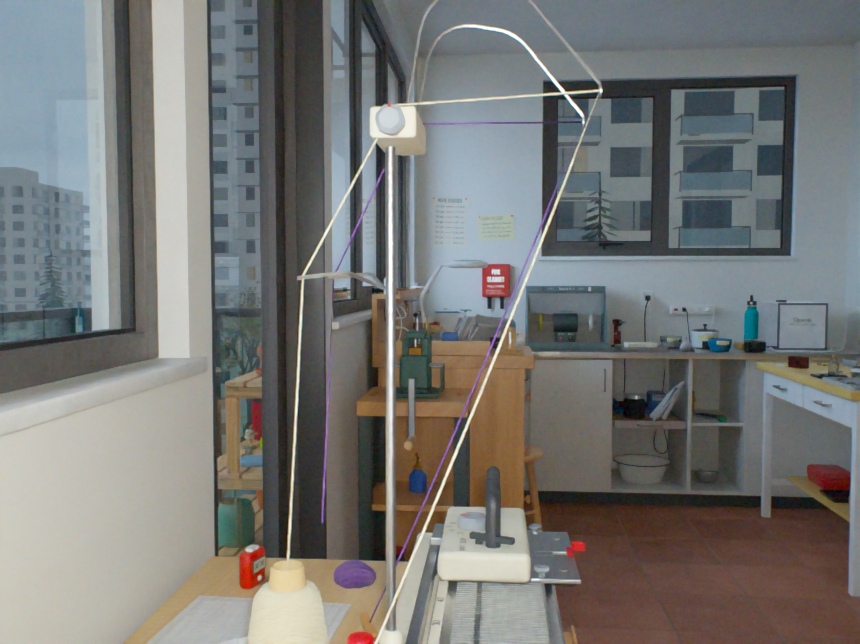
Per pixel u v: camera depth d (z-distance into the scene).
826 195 4.609
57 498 0.876
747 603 3.000
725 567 3.376
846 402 3.125
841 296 4.632
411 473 2.688
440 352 2.930
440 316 4.000
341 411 2.484
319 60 2.186
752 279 4.667
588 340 4.635
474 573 0.991
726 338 4.311
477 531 1.075
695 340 4.443
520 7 3.912
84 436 0.932
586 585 3.169
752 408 4.200
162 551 1.152
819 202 4.615
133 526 1.060
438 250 4.804
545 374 4.257
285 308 2.230
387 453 0.810
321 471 2.246
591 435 4.254
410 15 4.029
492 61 4.720
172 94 1.228
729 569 3.349
